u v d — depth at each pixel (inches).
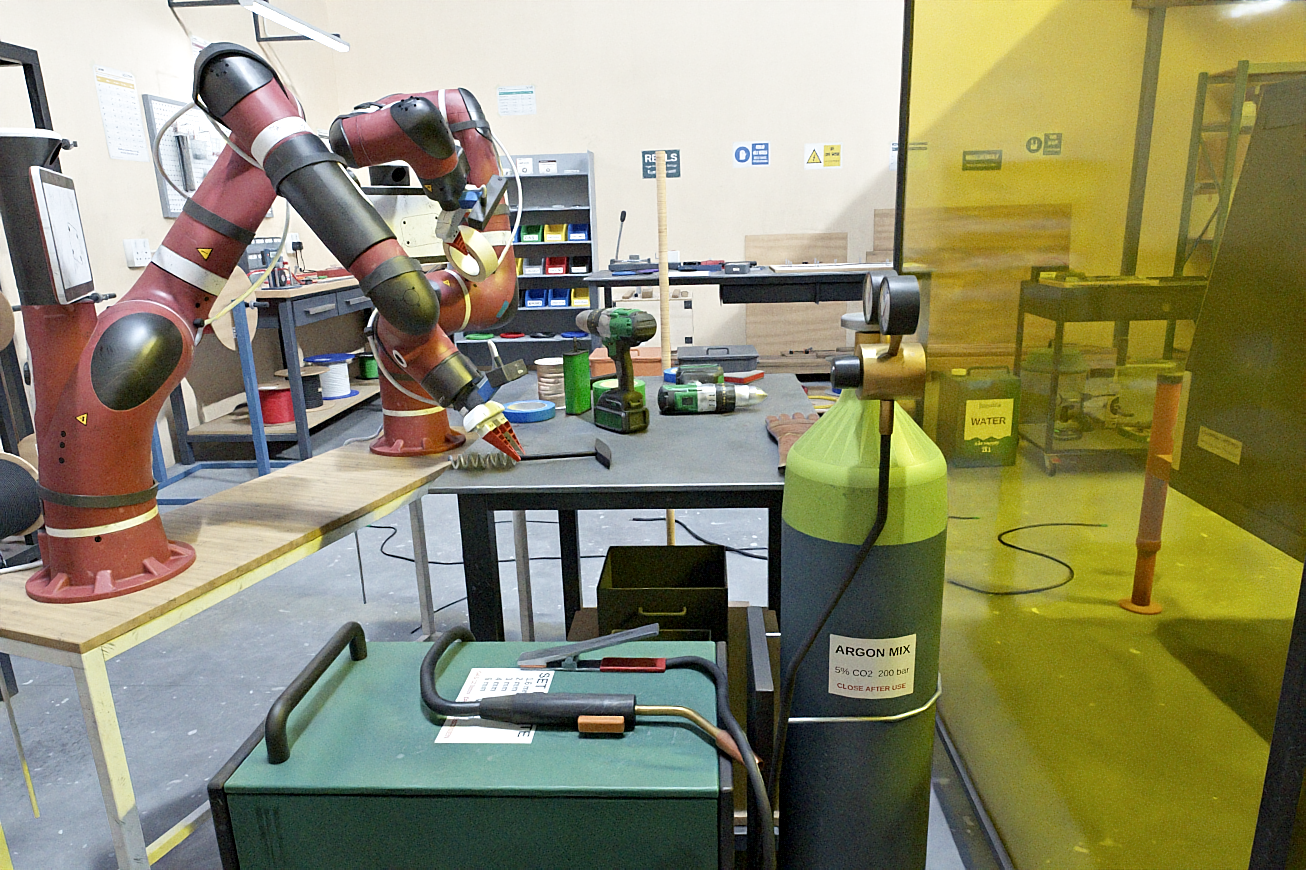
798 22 242.27
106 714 41.19
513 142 254.81
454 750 36.38
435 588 110.59
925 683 35.66
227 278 53.39
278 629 100.50
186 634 99.93
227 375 193.36
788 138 250.58
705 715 38.40
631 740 36.72
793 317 261.58
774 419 59.91
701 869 34.46
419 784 34.24
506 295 72.37
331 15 248.06
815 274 166.43
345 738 37.47
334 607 105.91
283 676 89.88
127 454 44.77
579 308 254.00
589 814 34.04
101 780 41.90
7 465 108.68
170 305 50.08
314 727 38.36
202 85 45.44
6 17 133.31
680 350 164.66
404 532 131.19
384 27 248.19
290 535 52.88
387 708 39.71
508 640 96.22
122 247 159.11
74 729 81.33
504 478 51.12
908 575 33.68
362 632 44.03
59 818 68.94
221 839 35.28
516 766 35.19
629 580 84.83
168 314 46.95
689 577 84.41
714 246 259.82
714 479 49.72
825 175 252.78
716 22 243.35
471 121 69.97
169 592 44.99
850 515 33.16
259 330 207.51
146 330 44.68
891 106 246.85
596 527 130.92
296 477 65.24
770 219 256.89
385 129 55.80
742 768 61.76
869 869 37.11
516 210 247.35
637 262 189.61
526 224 259.48
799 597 35.59
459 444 72.93
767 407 68.04
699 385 66.27
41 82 118.87
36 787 72.91
